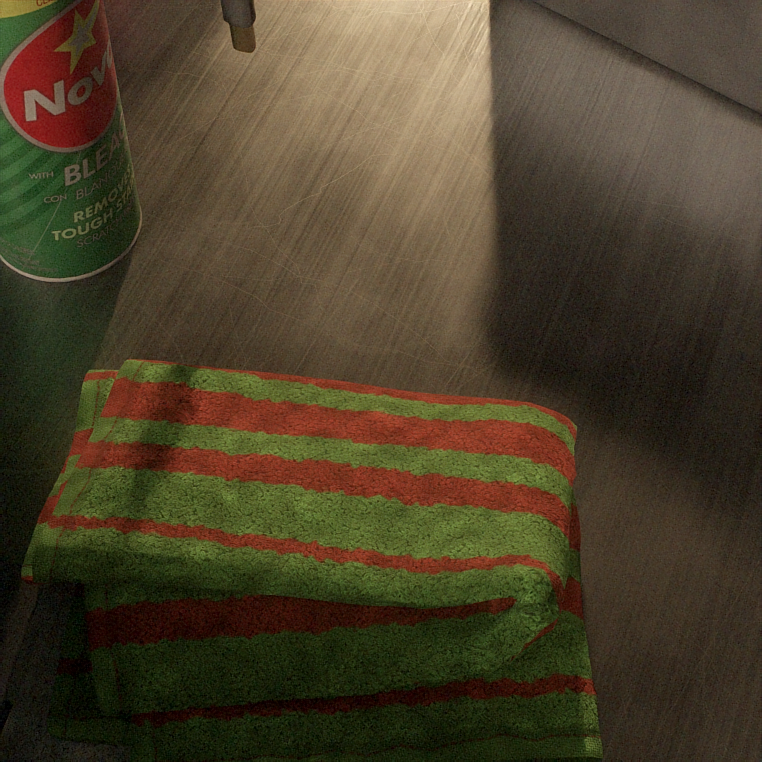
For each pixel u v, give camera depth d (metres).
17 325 0.647
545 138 0.709
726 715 0.546
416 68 0.735
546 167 0.698
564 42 0.746
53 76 0.567
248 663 0.506
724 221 0.679
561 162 0.700
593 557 0.583
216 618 0.514
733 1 0.673
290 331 0.645
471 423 0.561
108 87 0.599
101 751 0.508
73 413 0.621
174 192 0.690
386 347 0.640
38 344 0.641
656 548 0.585
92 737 0.507
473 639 0.500
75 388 0.628
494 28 0.752
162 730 0.503
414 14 0.758
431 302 0.653
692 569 0.580
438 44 0.745
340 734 0.502
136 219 0.667
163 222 0.679
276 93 0.726
